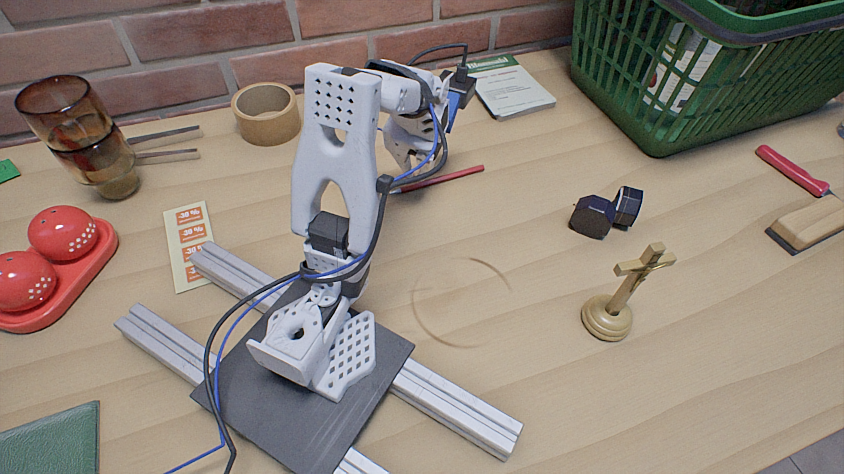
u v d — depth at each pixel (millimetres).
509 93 762
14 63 597
